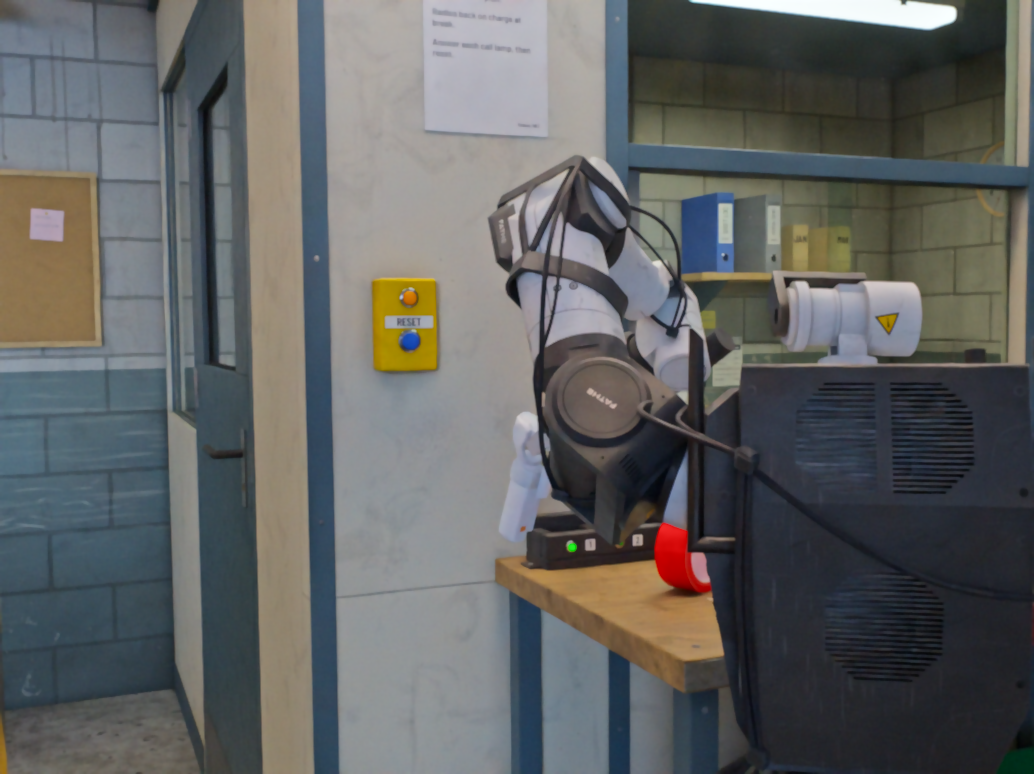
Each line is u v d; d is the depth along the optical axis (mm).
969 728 771
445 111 1728
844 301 977
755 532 785
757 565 786
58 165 3719
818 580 780
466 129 1743
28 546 3746
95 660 3848
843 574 776
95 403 3804
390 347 1664
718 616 884
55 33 3694
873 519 769
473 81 1743
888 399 778
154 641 3921
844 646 781
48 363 3740
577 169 1066
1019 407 762
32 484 3741
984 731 769
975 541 758
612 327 1018
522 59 1772
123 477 3851
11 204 3657
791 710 792
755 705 787
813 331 979
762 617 789
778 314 991
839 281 1018
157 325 3868
